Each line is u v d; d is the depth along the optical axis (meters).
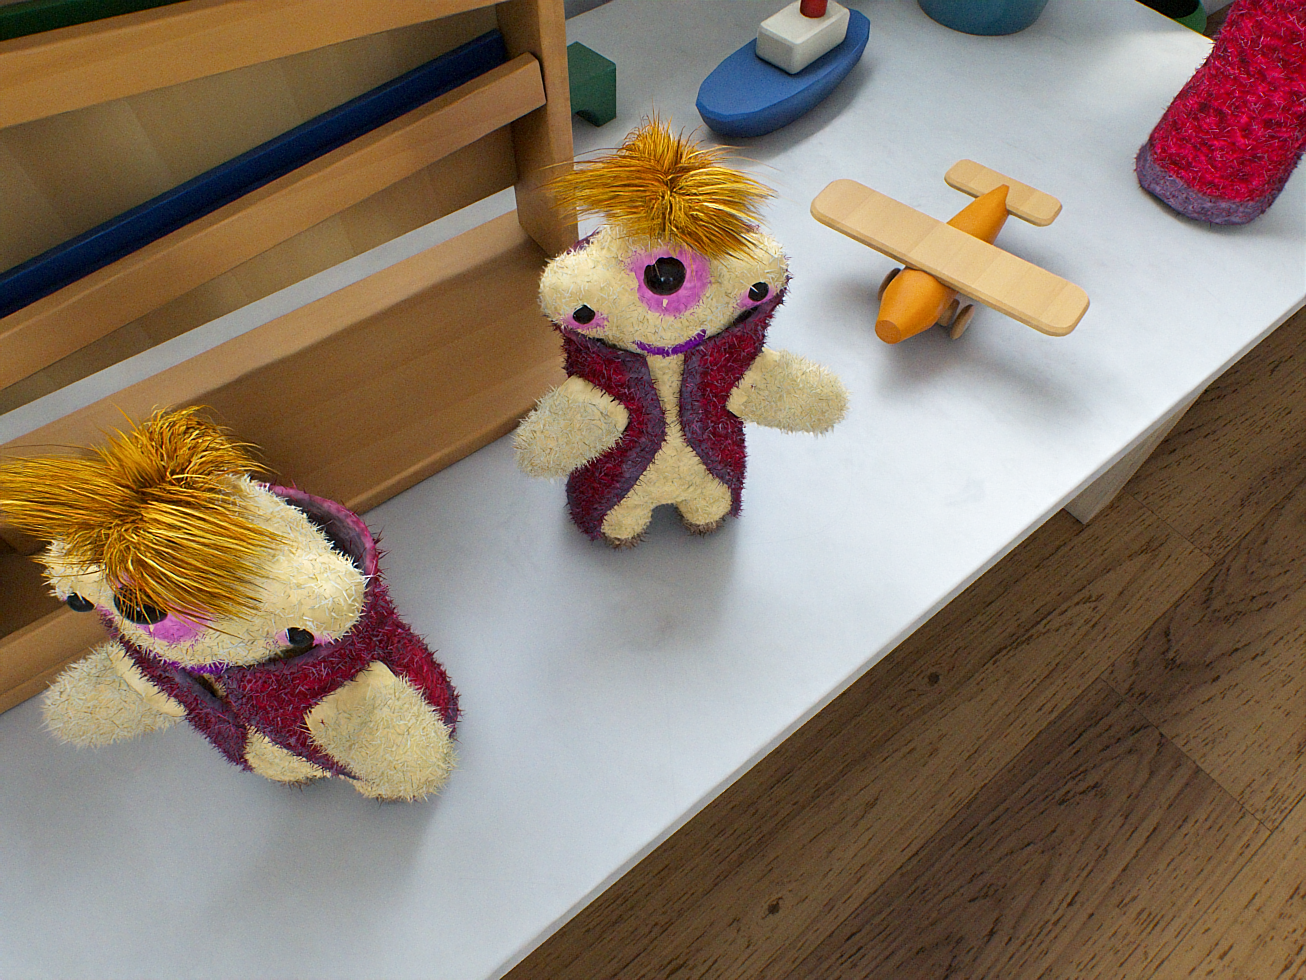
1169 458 1.040
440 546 0.451
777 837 0.810
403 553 0.449
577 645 0.424
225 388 0.485
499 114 0.431
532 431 0.343
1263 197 0.566
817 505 0.467
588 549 0.451
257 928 0.357
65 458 0.460
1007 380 0.514
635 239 0.299
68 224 0.386
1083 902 0.784
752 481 0.475
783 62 0.608
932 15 0.707
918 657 0.904
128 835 0.376
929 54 0.685
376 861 0.371
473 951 0.354
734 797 0.828
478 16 0.434
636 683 0.414
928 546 0.455
